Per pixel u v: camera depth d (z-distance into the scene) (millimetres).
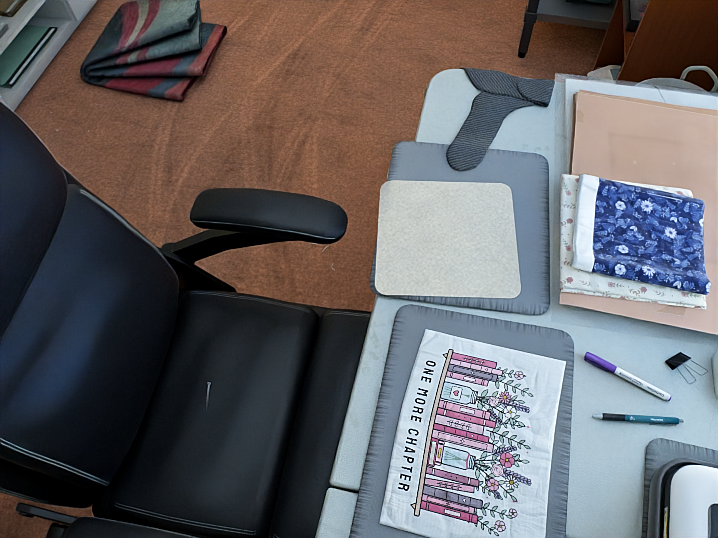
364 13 2553
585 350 916
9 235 712
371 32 2482
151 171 2124
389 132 2173
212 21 2573
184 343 1159
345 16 2548
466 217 1044
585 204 1012
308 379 1120
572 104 1181
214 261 1909
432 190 1079
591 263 936
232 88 2336
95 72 2377
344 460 845
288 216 1028
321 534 793
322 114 2236
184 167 2127
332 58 2404
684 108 1143
